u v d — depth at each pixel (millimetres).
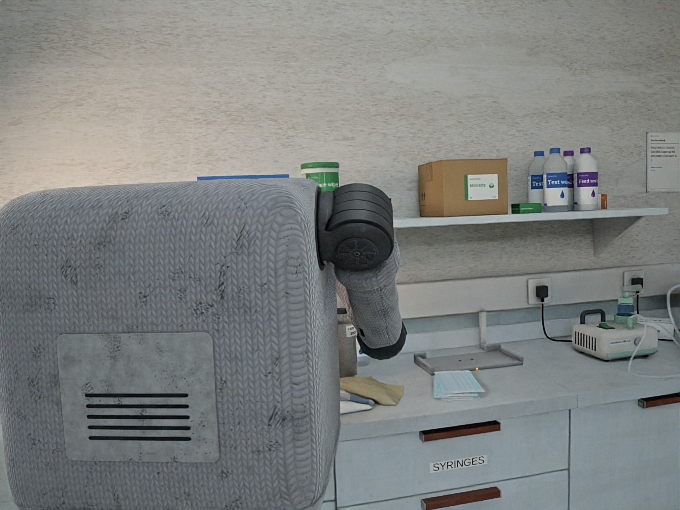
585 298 1854
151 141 1557
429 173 1586
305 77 1640
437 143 1747
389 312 902
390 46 1690
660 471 1428
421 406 1282
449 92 1743
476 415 1260
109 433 633
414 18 1700
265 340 615
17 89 1469
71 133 1509
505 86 1785
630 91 1891
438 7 1715
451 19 1727
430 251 1769
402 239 1745
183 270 615
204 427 623
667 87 1924
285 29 1616
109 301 625
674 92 1932
